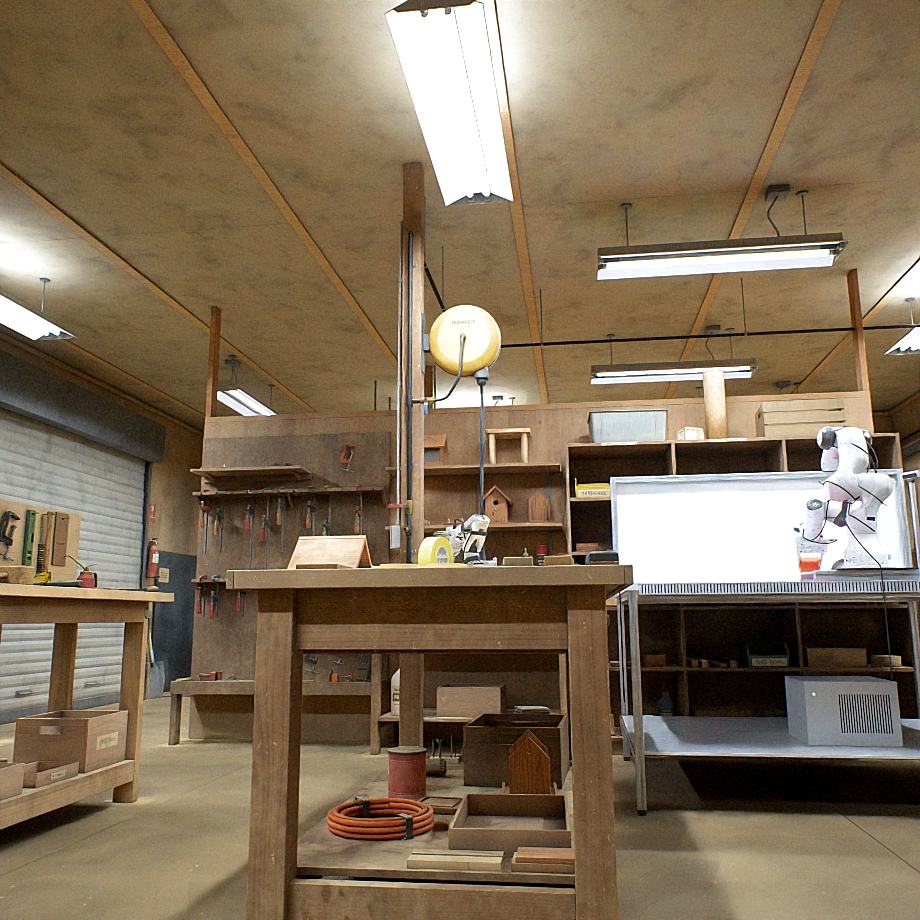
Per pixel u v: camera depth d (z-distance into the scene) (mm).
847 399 5138
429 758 3358
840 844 2764
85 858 2656
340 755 4621
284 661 1976
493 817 2418
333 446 5512
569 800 2663
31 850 2754
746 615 4977
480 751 2907
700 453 5095
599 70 3349
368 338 6536
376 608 1995
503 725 3304
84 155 3938
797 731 3552
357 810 2412
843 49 3235
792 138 3835
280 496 5498
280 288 5537
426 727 5118
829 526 4496
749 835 2883
